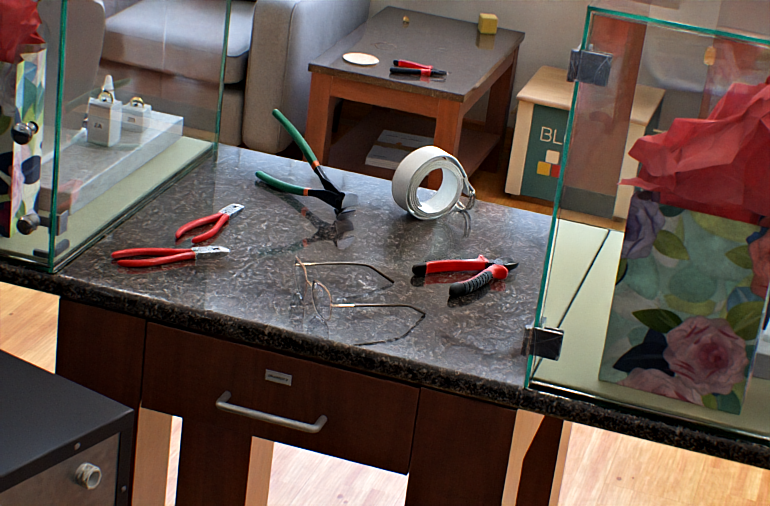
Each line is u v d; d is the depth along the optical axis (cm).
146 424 229.0
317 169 252.9
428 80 483.3
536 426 231.3
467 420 212.0
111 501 209.9
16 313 419.9
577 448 391.7
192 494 285.2
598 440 396.4
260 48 491.9
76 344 224.5
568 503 368.6
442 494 216.4
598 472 382.7
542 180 528.0
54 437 199.3
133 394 224.6
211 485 283.5
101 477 206.6
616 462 387.9
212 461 281.9
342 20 531.0
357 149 520.7
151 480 235.8
